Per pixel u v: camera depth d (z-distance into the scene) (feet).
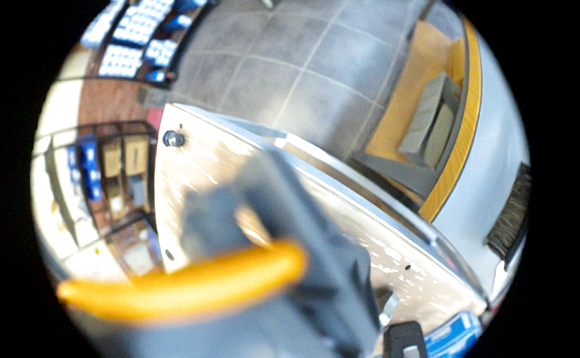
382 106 2.148
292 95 2.666
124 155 3.521
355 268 0.228
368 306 0.176
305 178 0.411
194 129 0.497
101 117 2.369
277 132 1.856
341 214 0.401
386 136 1.638
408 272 0.361
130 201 5.661
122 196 3.682
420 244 0.414
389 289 0.404
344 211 0.396
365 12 1.384
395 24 1.237
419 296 0.356
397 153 1.638
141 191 4.805
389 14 1.140
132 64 1.702
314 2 1.646
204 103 3.376
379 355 0.583
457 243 0.237
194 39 2.874
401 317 0.412
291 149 2.365
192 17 2.055
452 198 0.234
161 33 2.381
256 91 2.866
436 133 1.286
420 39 0.805
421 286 0.347
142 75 3.143
